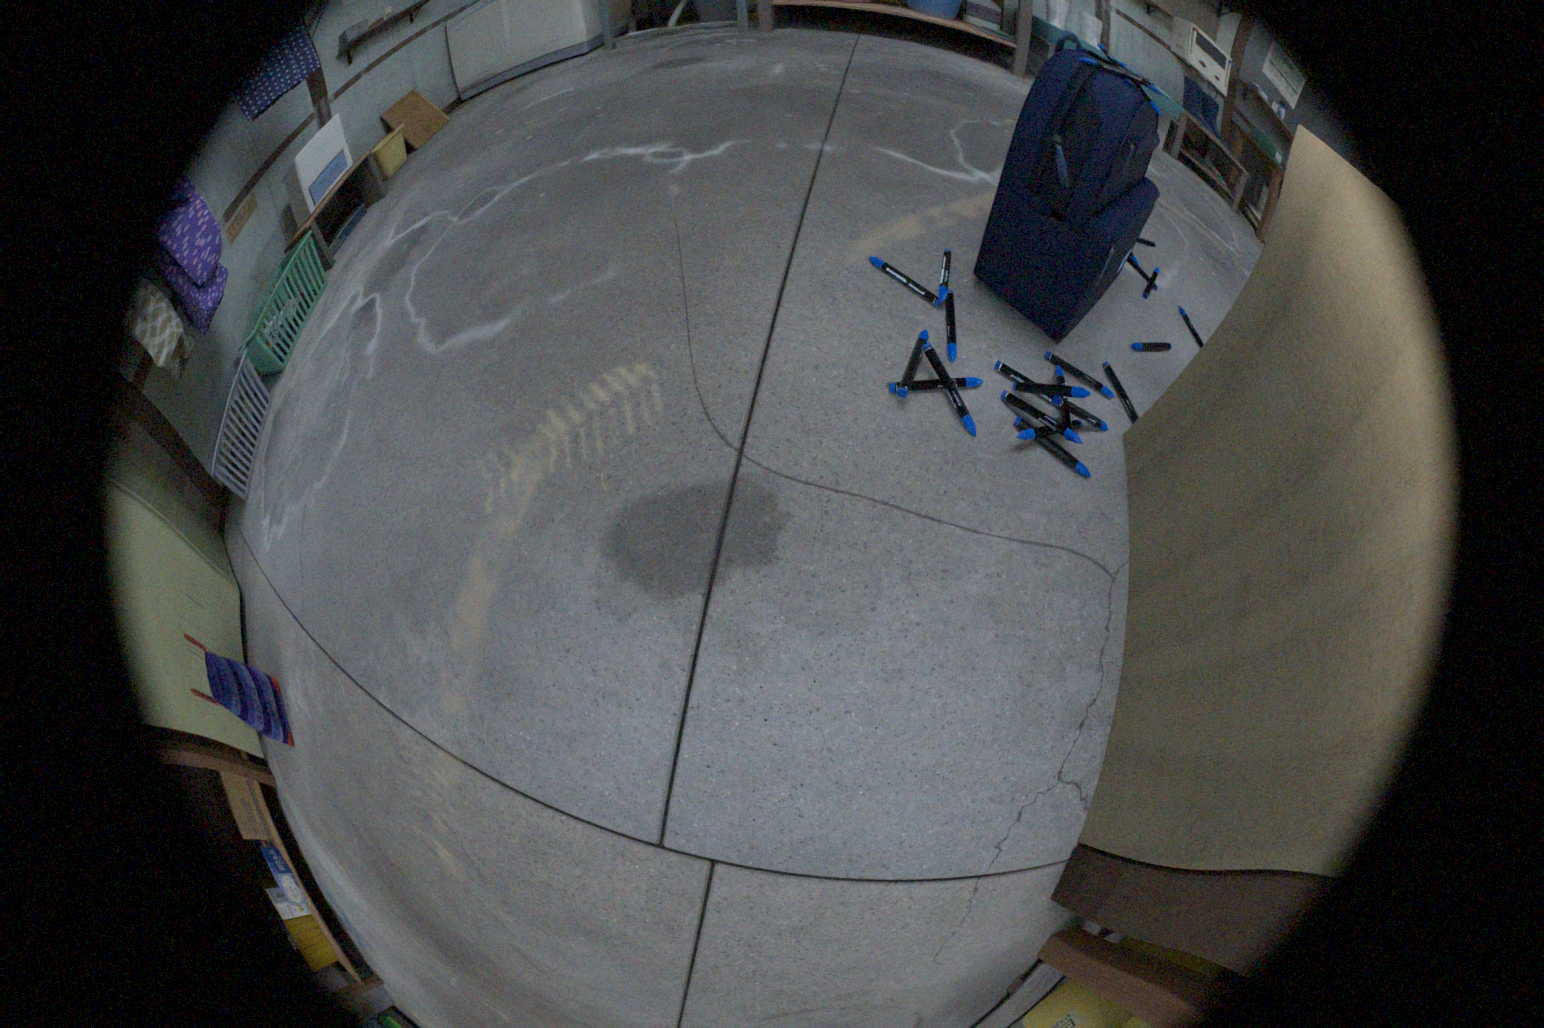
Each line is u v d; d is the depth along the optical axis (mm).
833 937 341
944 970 299
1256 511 238
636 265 623
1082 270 426
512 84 1162
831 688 444
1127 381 552
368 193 841
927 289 597
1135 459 485
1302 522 159
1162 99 615
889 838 387
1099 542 480
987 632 455
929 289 597
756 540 493
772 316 585
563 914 339
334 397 593
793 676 448
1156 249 671
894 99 821
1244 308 233
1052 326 531
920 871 370
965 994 262
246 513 522
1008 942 306
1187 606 332
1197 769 216
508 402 556
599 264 629
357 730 400
